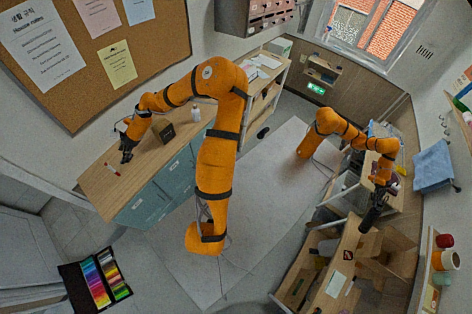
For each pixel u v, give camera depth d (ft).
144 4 1.803
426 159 2.665
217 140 1.167
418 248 2.048
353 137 2.480
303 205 2.510
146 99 1.612
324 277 2.493
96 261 4.409
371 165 3.615
